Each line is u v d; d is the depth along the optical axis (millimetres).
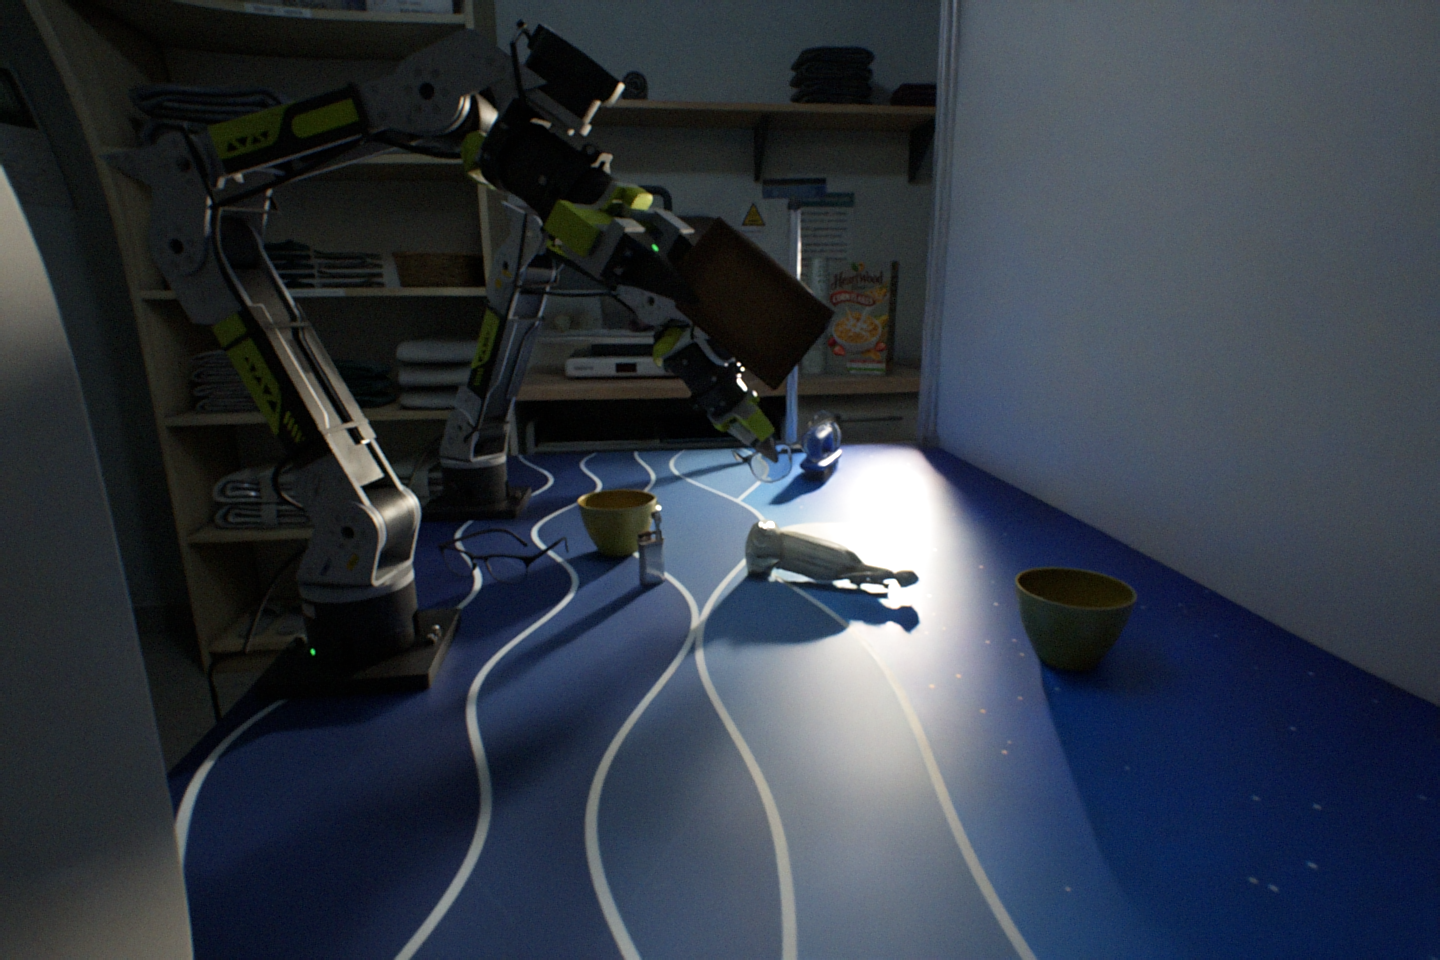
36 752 117
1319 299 717
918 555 988
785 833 488
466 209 2479
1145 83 949
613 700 645
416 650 704
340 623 665
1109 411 1054
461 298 2542
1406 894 449
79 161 2329
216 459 2434
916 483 1351
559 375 2282
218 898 439
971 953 398
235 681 2350
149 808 138
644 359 2174
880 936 410
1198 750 571
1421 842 488
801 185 1484
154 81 2224
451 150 2338
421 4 2062
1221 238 836
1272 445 778
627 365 2167
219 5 1955
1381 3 680
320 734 599
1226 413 840
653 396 2087
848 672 689
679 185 2551
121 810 132
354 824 498
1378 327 664
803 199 2607
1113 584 716
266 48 2232
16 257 116
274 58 2309
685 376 921
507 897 438
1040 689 661
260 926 418
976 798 521
